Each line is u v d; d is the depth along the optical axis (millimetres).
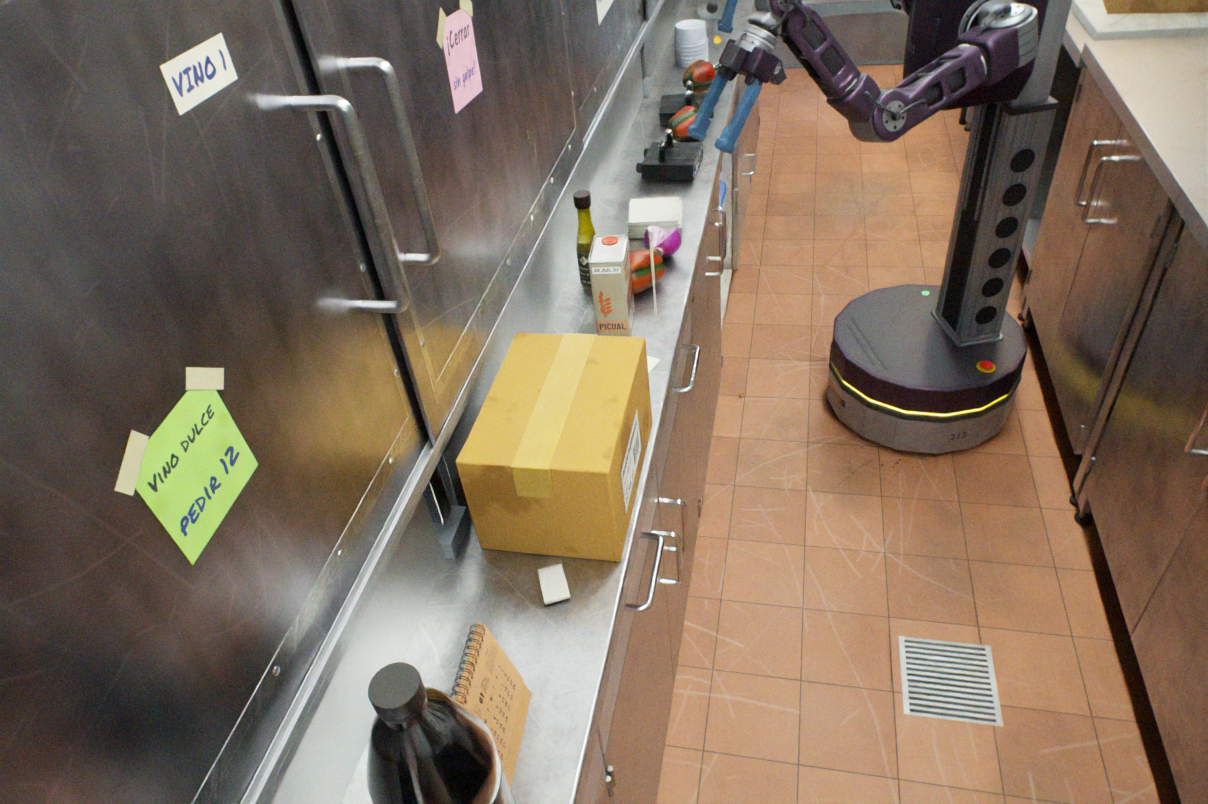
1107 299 1968
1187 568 1509
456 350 1037
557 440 1010
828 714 1835
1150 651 1638
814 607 2047
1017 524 2170
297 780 781
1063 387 2248
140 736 568
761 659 1955
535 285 1412
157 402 566
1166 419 1626
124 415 538
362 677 894
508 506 1034
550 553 1080
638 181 1880
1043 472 2294
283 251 695
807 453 2449
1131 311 1851
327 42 721
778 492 2345
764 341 2880
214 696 641
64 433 494
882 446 2437
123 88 522
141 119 538
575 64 1537
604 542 1042
